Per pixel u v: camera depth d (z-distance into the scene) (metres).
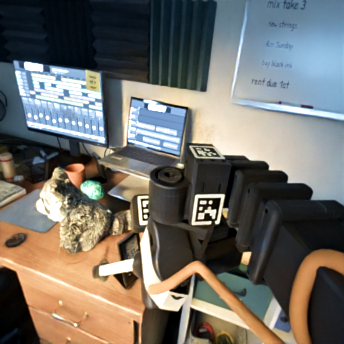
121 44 0.922
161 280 0.185
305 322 0.097
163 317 0.962
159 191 0.176
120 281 0.527
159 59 0.913
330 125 0.835
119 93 1.044
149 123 0.952
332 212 0.125
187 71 0.898
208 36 0.811
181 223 0.194
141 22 0.858
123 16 0.873
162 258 0.190
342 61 0.742
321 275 0.093
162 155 0.943
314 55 0.758
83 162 1.086
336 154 0.867
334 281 0.088
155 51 0.890
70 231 0.568
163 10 0.813
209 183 0.172
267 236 0.124
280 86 0.824
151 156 0.916
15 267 0.551
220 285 0.146
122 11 0.882
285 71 0.801
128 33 0.883
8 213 0.700
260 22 0.768
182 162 1.086
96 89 0.901
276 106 0.807
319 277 0.094
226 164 0.168
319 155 0.887
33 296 0.618
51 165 0.853
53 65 0.918
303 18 0.729
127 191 0.899
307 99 0.814
